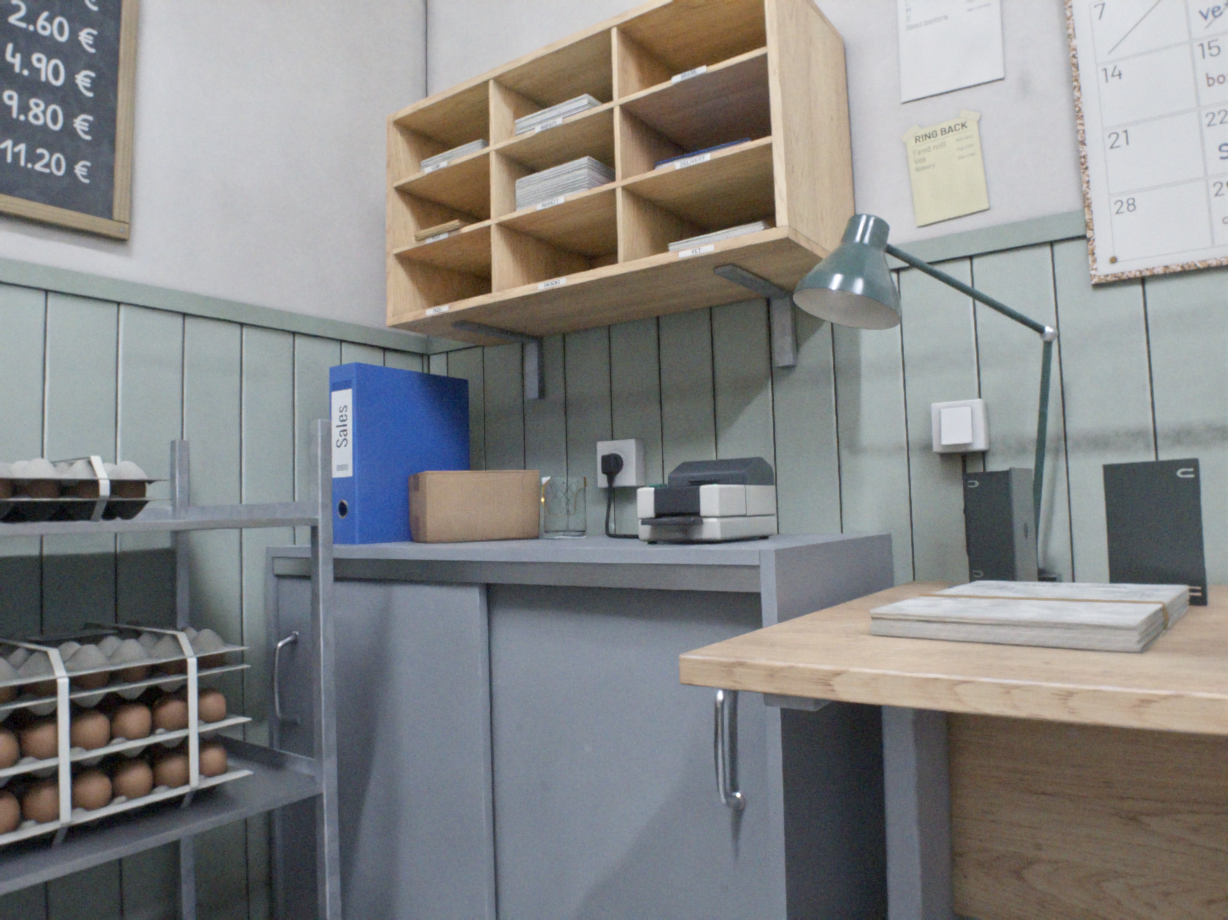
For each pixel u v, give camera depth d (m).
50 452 1.223
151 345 1.357
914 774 0.935
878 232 0.995
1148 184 1.073
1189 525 0.842
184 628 1.090
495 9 1.787
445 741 1.206
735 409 1.422
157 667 1.005
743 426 1.412
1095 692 0.507
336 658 1.356
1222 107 1.026
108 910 1.239
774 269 1.227
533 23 1.722
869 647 0.678
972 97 1.217
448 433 1.648
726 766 0.978
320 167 1.653
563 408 1.636
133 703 0.980
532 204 1.355
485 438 1.753
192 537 1.396
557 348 1.650
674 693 1.023
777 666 0.629
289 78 1.603
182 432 1.395
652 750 1.037
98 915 1.227
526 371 1.666
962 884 1.028
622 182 1.236
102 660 0.943
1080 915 0.951
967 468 1.204
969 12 1.219
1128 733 0.933
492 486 1.437
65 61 1.255
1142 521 0.891
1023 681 0.532
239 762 1.188
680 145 1.394
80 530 0.867
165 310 1.382
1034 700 0.527
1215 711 0.471
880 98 1.297
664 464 1.499
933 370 1.237
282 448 1.548
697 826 0.997
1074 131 1.136
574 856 1.100
